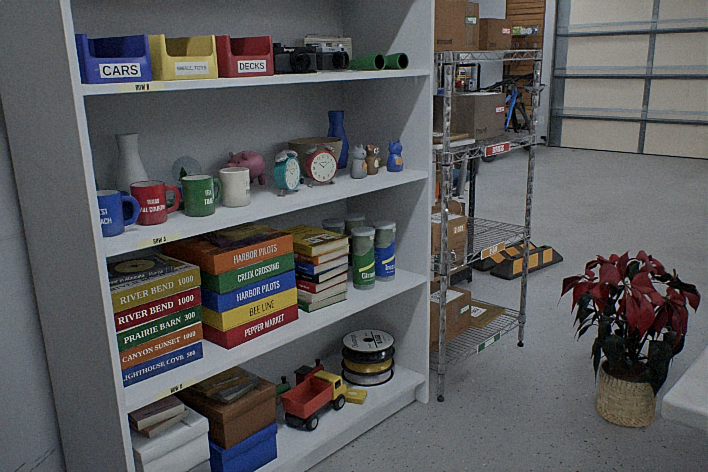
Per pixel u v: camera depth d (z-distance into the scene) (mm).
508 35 2484
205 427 1674
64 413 1697
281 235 1802
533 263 3832
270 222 2184
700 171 6854
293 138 2193
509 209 5369
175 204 1575
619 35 7930
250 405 1779
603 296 2172
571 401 2399
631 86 7968
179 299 1592
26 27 1312
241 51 1710
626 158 7784
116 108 1706
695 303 2215
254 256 1730
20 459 1707
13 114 1469
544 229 4739
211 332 1751
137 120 1757
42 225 1500
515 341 2908
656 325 2119
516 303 3350
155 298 1541
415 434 2212
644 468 2005
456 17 2192
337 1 2229
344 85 2325
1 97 1497
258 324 1785
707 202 5463
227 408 1725
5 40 1403
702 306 3258
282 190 1811
